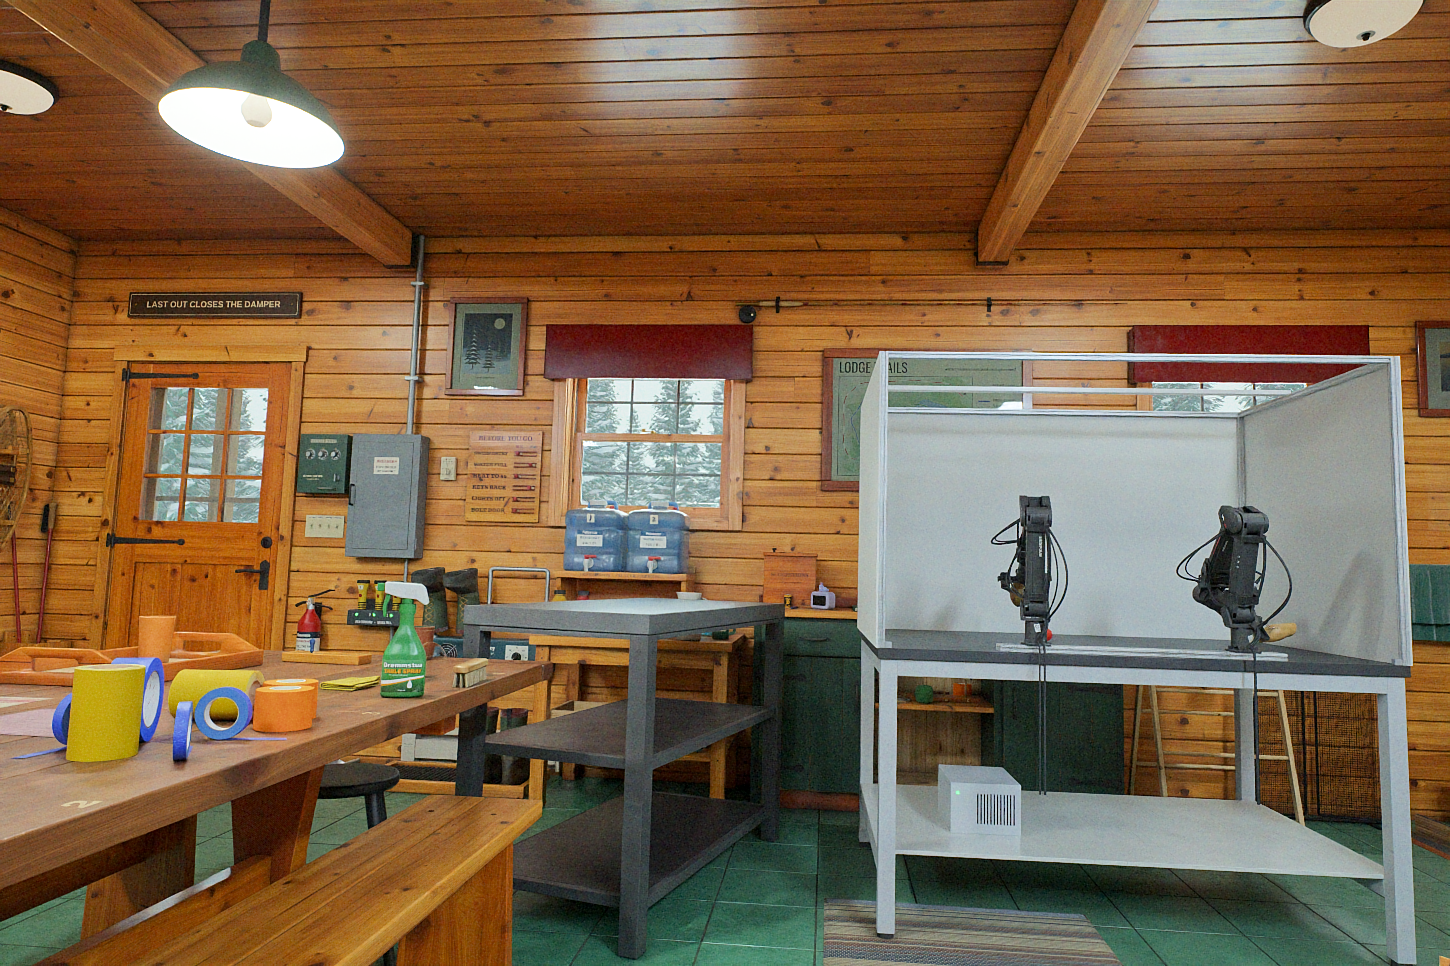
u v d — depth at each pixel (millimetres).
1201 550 3463
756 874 3060
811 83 3140
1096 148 3555
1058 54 2858
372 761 4517
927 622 3513
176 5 2796
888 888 2548
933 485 3562
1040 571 2607
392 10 2791
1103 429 3534
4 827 872
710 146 3629
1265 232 4324
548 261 4682
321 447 4624
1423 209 4040
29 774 1081
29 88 3211
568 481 4636
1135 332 4271
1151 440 3516
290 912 1474
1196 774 4137
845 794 3908
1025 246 4430
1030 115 3251
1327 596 2897
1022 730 3809
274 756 1245
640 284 4621
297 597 4643
